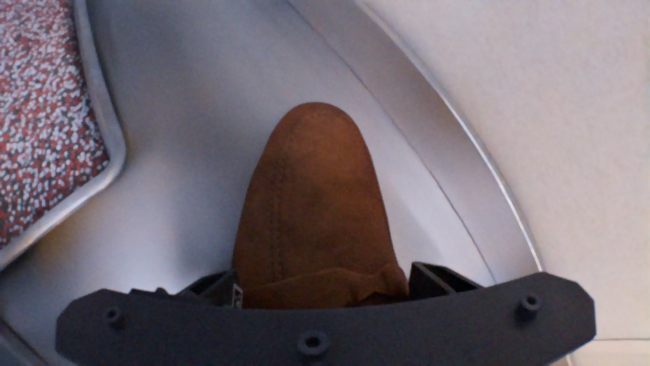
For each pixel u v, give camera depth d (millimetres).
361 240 120
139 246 137
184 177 162
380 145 229
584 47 94
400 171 228
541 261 183
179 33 196
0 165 92
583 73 103
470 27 154
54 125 119
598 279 138
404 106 226
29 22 122
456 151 207
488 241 220
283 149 152
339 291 99
